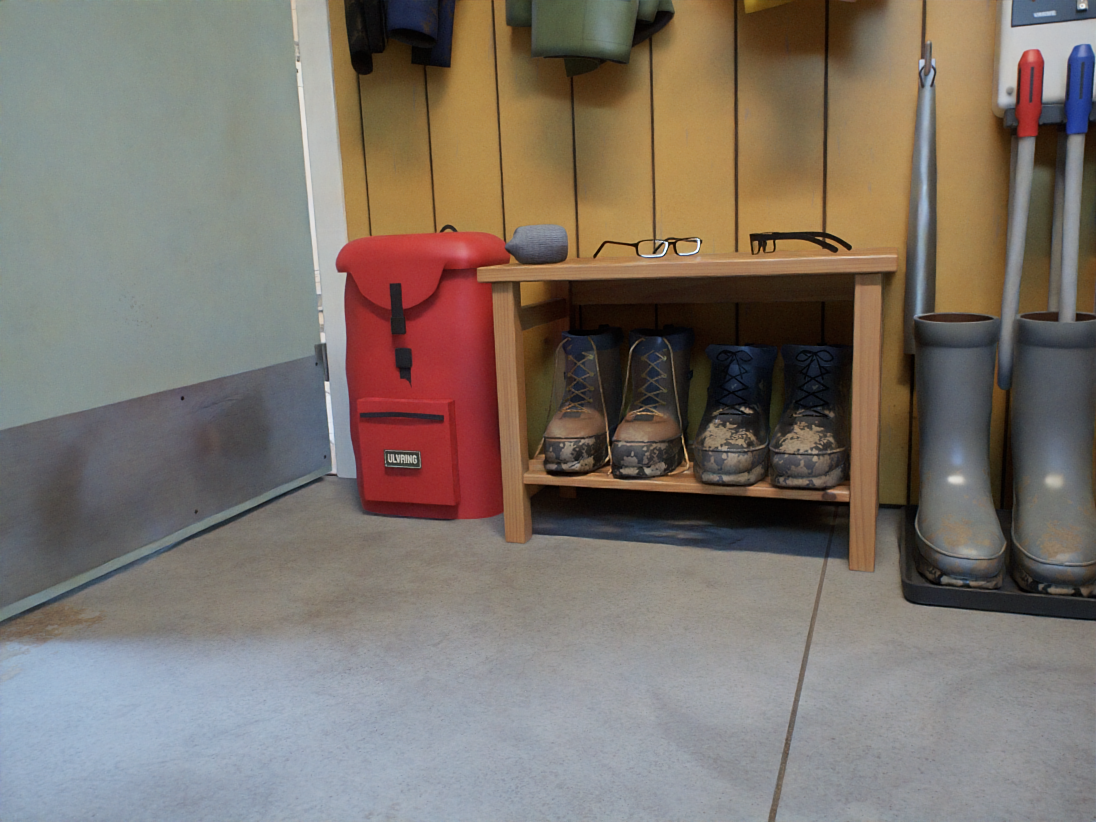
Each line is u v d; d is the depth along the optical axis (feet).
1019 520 4.214
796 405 4.706
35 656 3.903
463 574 4.622
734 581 4.374
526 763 2.953
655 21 5.263
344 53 6.011
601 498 5.817
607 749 3.012
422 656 3.740
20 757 3.124
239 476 5.693
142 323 4.931
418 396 5.417
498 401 4.916
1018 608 3.864
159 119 5.006
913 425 5.234
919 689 3.302
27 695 3.561
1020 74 4.270
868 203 5.089
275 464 6.023
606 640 3.809
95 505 4.667
